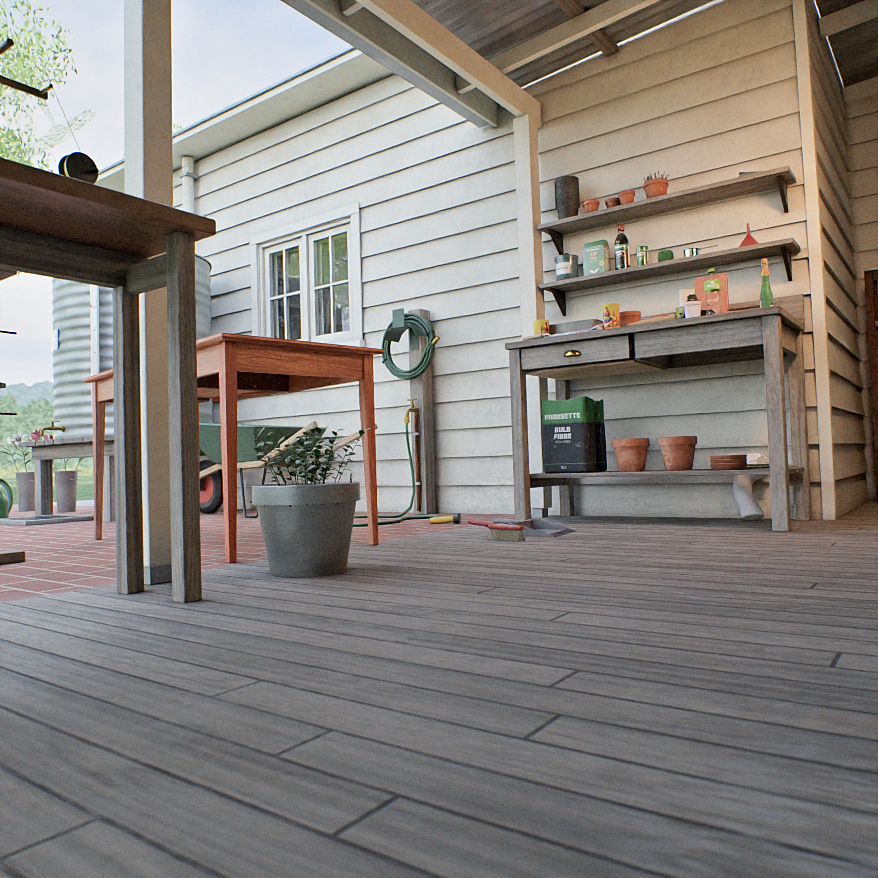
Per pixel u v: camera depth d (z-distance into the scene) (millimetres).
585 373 3631
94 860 584
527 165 3920
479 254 4334
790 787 673
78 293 4865
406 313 4387
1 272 2435
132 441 1891
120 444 1883
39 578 2189
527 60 3675
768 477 3378
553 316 4051
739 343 2937
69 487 5892
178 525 1731
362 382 2845
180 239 1752
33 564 2534
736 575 1853
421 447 4416
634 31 3718
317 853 587
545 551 2467
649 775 712
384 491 4766
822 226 3394
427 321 4316
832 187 3827
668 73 3674
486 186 4317
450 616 1483
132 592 1870
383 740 827
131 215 1629
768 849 568
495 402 4275
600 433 3581
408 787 704
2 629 1476
